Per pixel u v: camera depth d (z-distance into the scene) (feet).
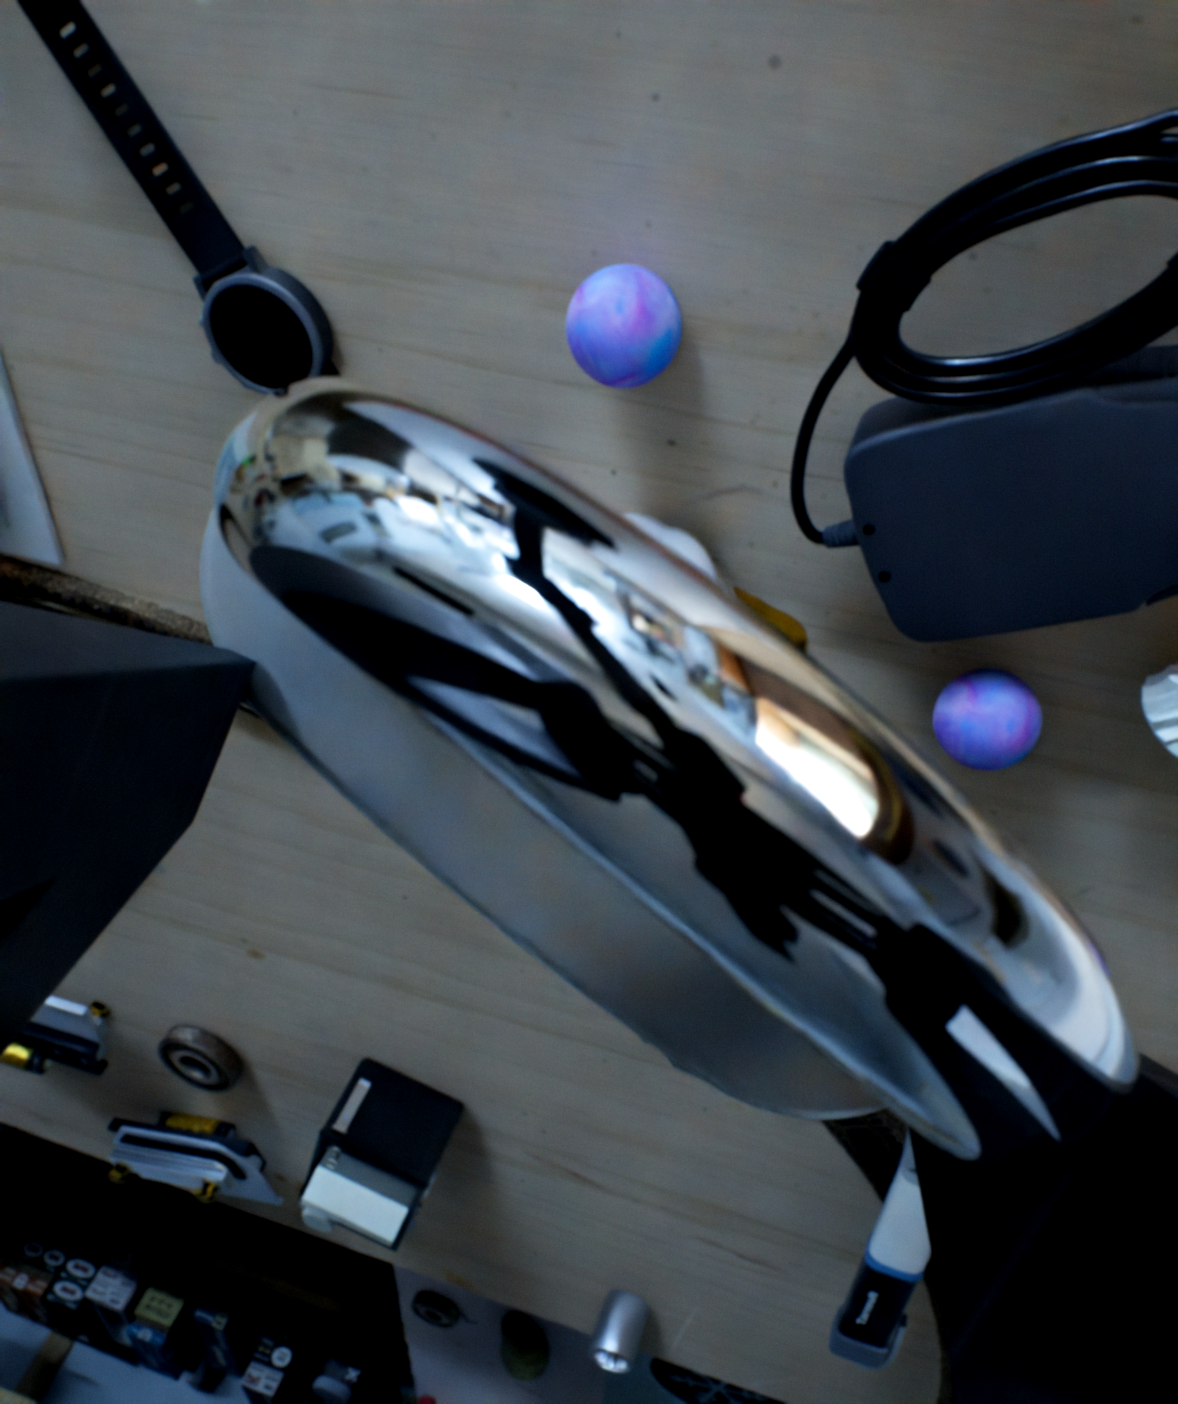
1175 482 1.176
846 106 1.147
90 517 1.804
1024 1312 0.198
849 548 1.439
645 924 0.230
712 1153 2.379
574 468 1.488
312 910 2.281
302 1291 8.616
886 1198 2.143
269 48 1.280
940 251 1.113
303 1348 8.778
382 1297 10.307
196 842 2.256
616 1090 2.346
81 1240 8.878
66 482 1.774
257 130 1.342
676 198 1.249
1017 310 1.214
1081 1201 0.196
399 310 1.428
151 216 1.452
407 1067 2.539
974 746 1.416
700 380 1.364
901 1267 2.153
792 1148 2.280
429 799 0.226
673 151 1.221
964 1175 0.225
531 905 0.228
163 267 1.492
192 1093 2.932
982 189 1.067
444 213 1.336
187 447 1.661
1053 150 1.031
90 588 1.892
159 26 1.299
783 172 1.201
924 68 1.106
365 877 2.163
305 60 1.276
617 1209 2.640
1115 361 1.126
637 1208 2.609
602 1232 2.728
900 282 1.138
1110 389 1.145
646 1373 4.268
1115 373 1.159
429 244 1.364
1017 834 1.636
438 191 1.323
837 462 1.375
